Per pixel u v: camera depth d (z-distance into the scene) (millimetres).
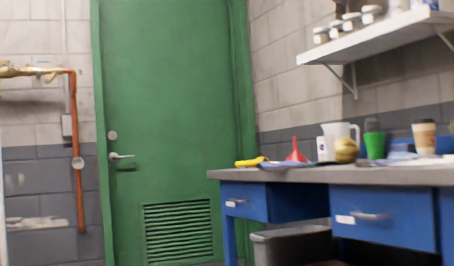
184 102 3655
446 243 1170
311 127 3016
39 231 3122
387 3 2347
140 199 3506
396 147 2062
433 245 1195
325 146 2557
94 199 3245
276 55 3363
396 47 2300
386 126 2405
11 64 3136
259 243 2709
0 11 3133
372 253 2540
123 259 3439
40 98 3180
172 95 3630
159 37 3628
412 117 2240
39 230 3122
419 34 2049
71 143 3223
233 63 3750
